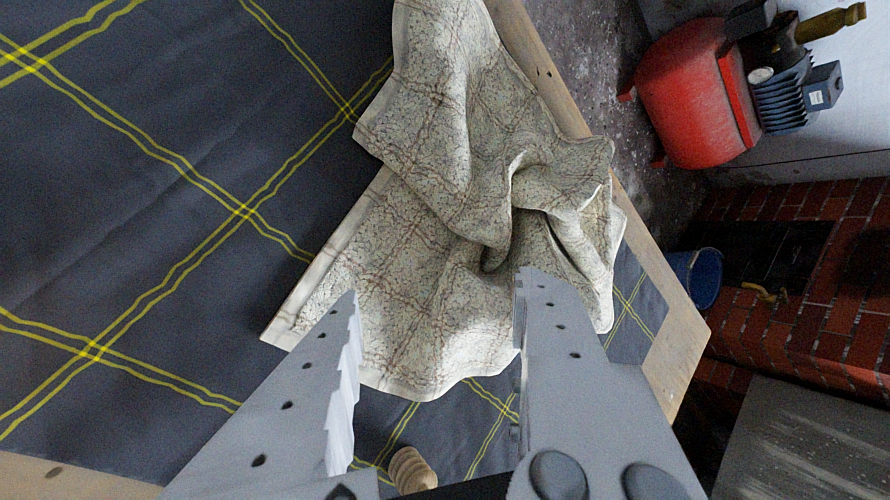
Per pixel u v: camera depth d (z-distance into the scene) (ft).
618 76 5.331
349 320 0.292
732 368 5.676
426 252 0.705
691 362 1.366
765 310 5.186
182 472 0.179
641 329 1.170
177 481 0.175
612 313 0.975
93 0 0.461
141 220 0.489
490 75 0.752
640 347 1.175
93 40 0.462
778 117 4.694
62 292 0.461
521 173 0.707
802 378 5.103
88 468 0.493
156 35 0.488
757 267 5.547
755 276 5.480
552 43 4.585
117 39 0.472
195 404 0.541
